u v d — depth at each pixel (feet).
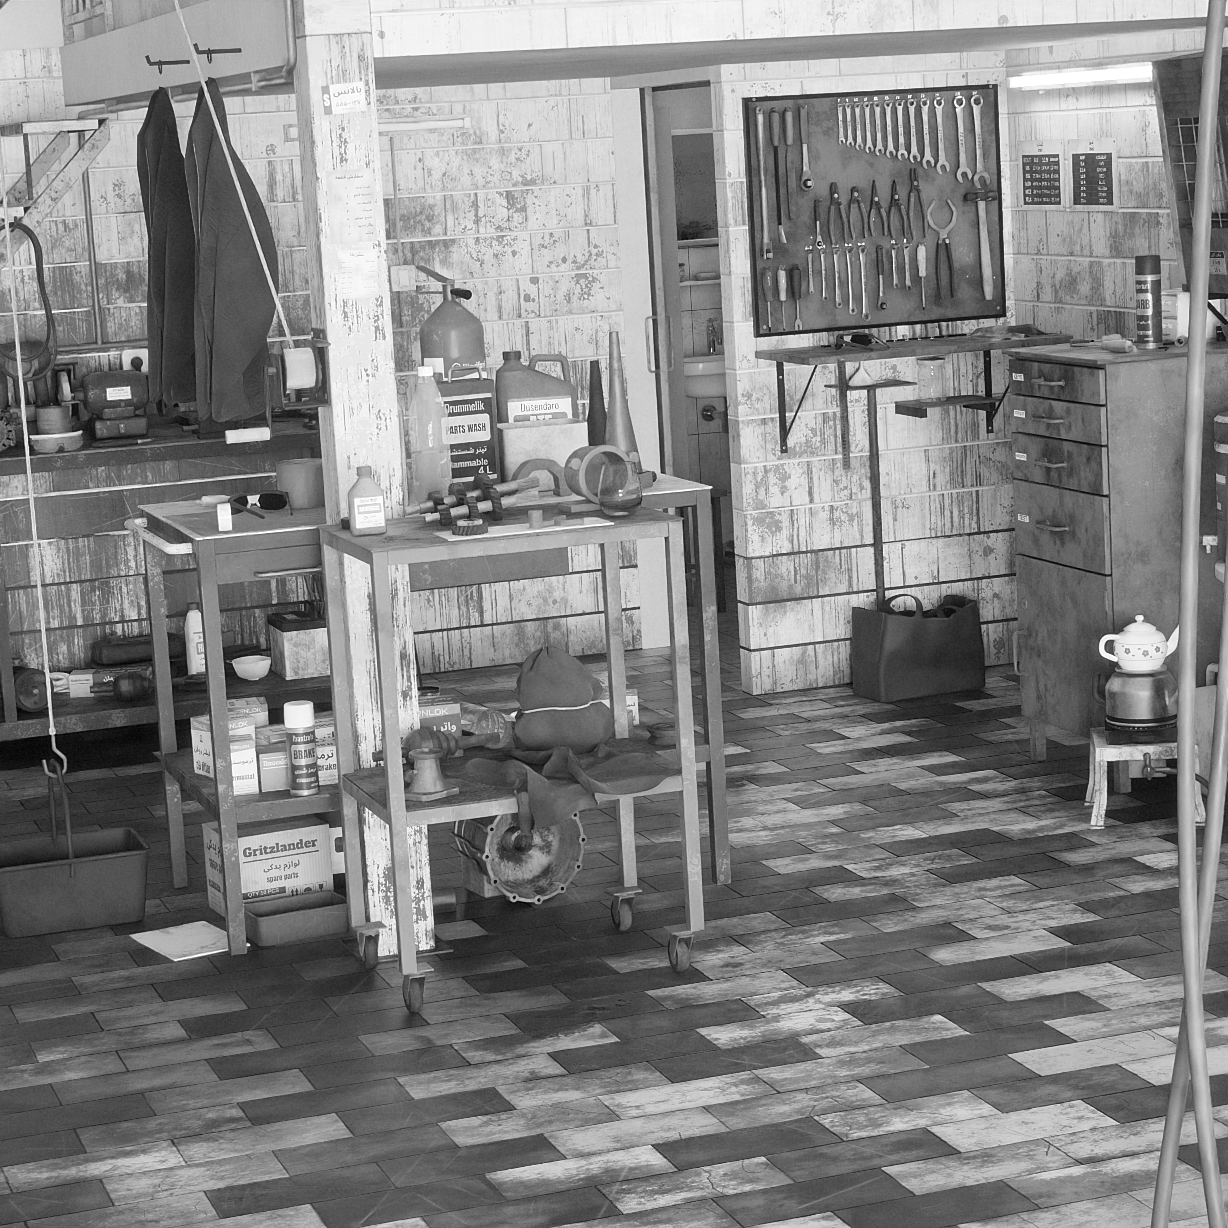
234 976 20.488
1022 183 29.340
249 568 20.697
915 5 21.093
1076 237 28.413
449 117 30.898
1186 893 7.838
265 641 31.120
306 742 21.037
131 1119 17.548
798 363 27.924
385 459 20.262
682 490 21.659
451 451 21.718
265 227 21.615
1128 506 24.014
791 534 29.355
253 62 21.286
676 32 20.537
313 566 20.846
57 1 29.607
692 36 20.579
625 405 22.622
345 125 19.863
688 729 19.521
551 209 31.514
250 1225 15.690
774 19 20.759
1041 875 21.909
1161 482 24.084
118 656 29.672
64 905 21.871
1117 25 22.801
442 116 30.872
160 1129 17.335
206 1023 19.412
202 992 20.141
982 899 21.338
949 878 21.981
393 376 20.203
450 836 24.262
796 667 29.565
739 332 28.889
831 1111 16.956
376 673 20.445
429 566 21.186
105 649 29.620
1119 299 27.742
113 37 26.632
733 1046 18.266
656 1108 17.190
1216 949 19.727
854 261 29.119
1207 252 7.778
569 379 22.925
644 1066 17.978
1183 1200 15.251
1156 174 26.837
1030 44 27.593
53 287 29.908
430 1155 16.616
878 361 29.413
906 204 29.219
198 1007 19.789
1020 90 28.937
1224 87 23.783
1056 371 24.472
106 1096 18.009
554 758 19.736
